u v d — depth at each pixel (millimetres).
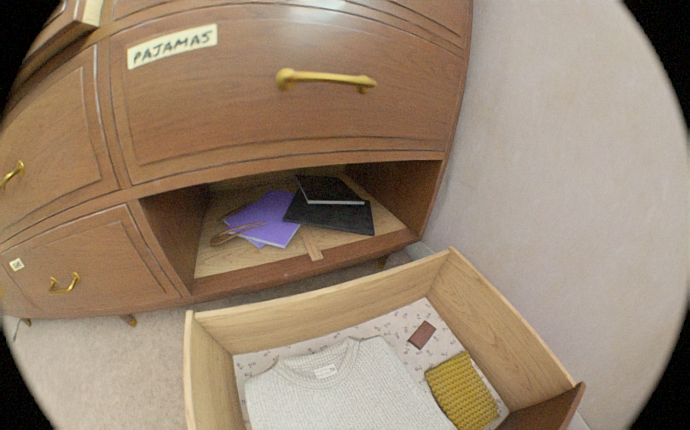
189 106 157
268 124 211
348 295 337
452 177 450
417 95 266
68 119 67
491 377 283
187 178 203
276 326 317
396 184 543
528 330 224
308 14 151
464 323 374
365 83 194
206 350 232
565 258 219
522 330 236
